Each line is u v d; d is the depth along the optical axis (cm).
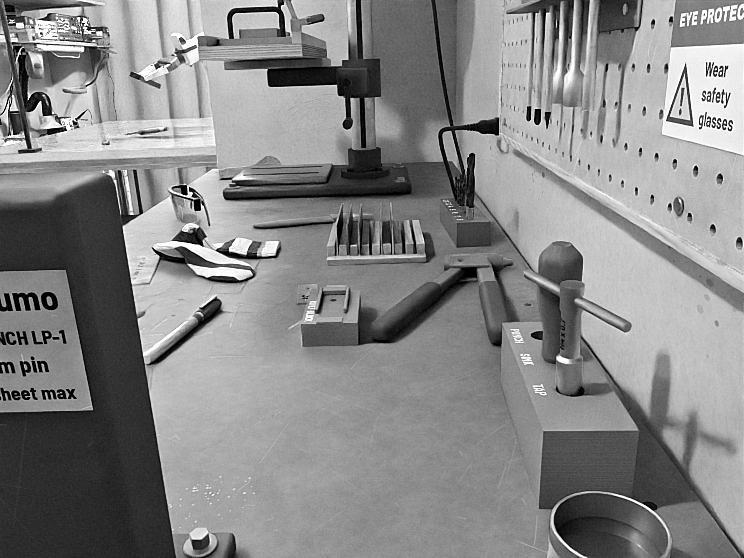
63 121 421.1
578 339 36.6
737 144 29.8
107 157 231.8
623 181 44.6
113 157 231.8
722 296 36.2
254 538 34.4
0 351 21.2
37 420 22.1
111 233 22.8
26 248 20.1
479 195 127.2
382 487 38.2
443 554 32.8
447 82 160.9
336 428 44.5
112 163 234.4
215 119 164.5
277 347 57.7
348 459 41.0
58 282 20.4
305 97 162.4
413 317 61.8
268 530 35.0
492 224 97.7
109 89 439.2
